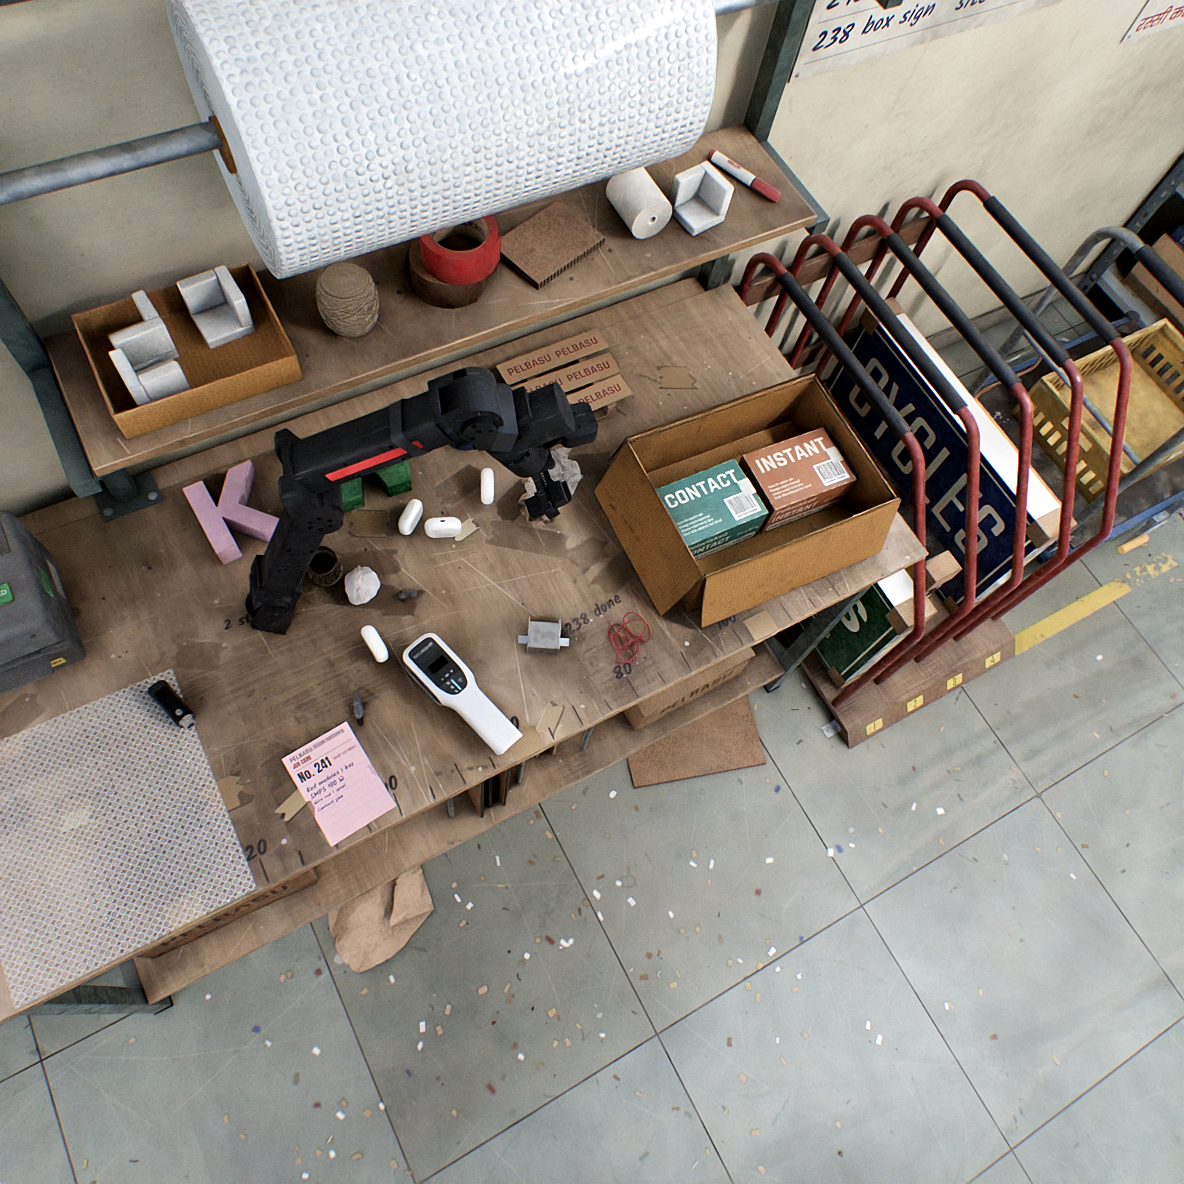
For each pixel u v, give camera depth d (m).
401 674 1.432
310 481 1.080
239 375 1.150
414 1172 1.831
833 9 1.430
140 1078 1.849
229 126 0.844
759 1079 1.966
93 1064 1.851
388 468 1.538
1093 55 1.913
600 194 1.413
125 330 1.136
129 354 1.151
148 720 1.362
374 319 1.242
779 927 2.102
